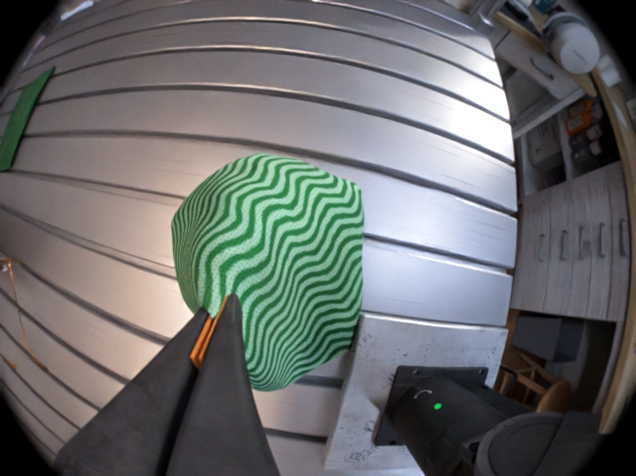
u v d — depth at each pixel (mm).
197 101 203
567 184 762
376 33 228
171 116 200
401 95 217
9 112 192
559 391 622
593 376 680
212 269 97
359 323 179
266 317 124
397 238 199
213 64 210
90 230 182
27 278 166
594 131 617
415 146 210
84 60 206
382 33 228
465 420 102
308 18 225
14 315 157
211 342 71
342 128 207
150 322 177
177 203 203
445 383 152
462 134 216
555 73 473
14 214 183
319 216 163
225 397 53
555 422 59
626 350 313
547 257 852
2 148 178
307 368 178
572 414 55
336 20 227
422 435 116
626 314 372
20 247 169
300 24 229
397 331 173
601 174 555
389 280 194
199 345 71
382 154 207
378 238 205
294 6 228
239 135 201
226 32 217
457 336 175
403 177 215
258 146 211
